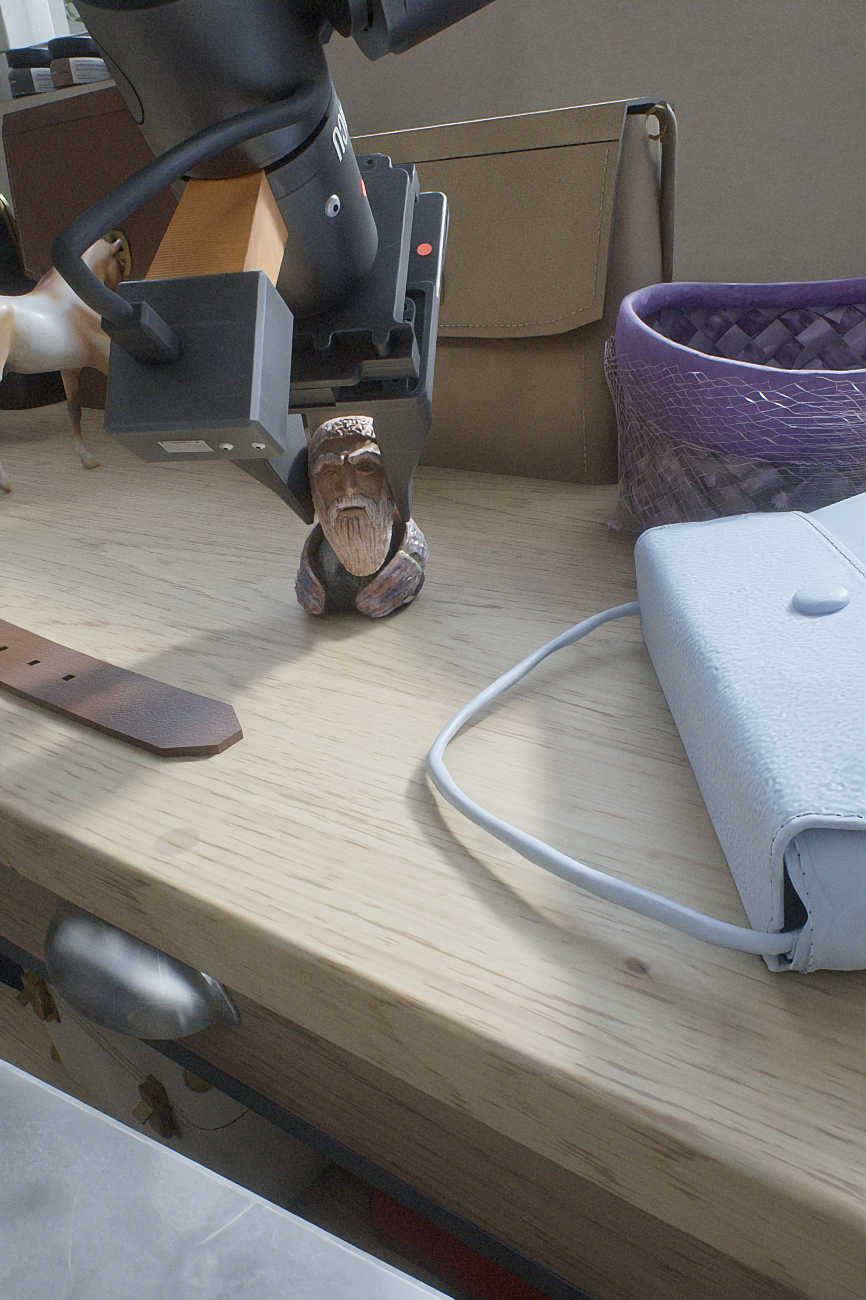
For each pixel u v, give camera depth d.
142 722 0.314
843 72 0.576
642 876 0.231
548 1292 0.286
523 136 0.484
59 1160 0.155
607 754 0.282
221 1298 0.133
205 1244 0.140
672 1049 0.184
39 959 0.419
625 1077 0.179
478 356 0.543
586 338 0.506
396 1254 0.697
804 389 0.339
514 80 0.689
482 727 0.302
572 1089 0.180
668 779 0.268
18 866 0.292
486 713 0.310
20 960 0.431
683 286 0.483
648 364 0.386
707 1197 0.170
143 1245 0.141
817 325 0.506
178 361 0.229
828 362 0.513
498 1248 0.292
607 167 0.460
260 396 0.226
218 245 0.240
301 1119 0.335
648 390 0.390
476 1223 0.291
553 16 0.656
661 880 0.229
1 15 1.037
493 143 0.495
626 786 0.266
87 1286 0.136
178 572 0.458
